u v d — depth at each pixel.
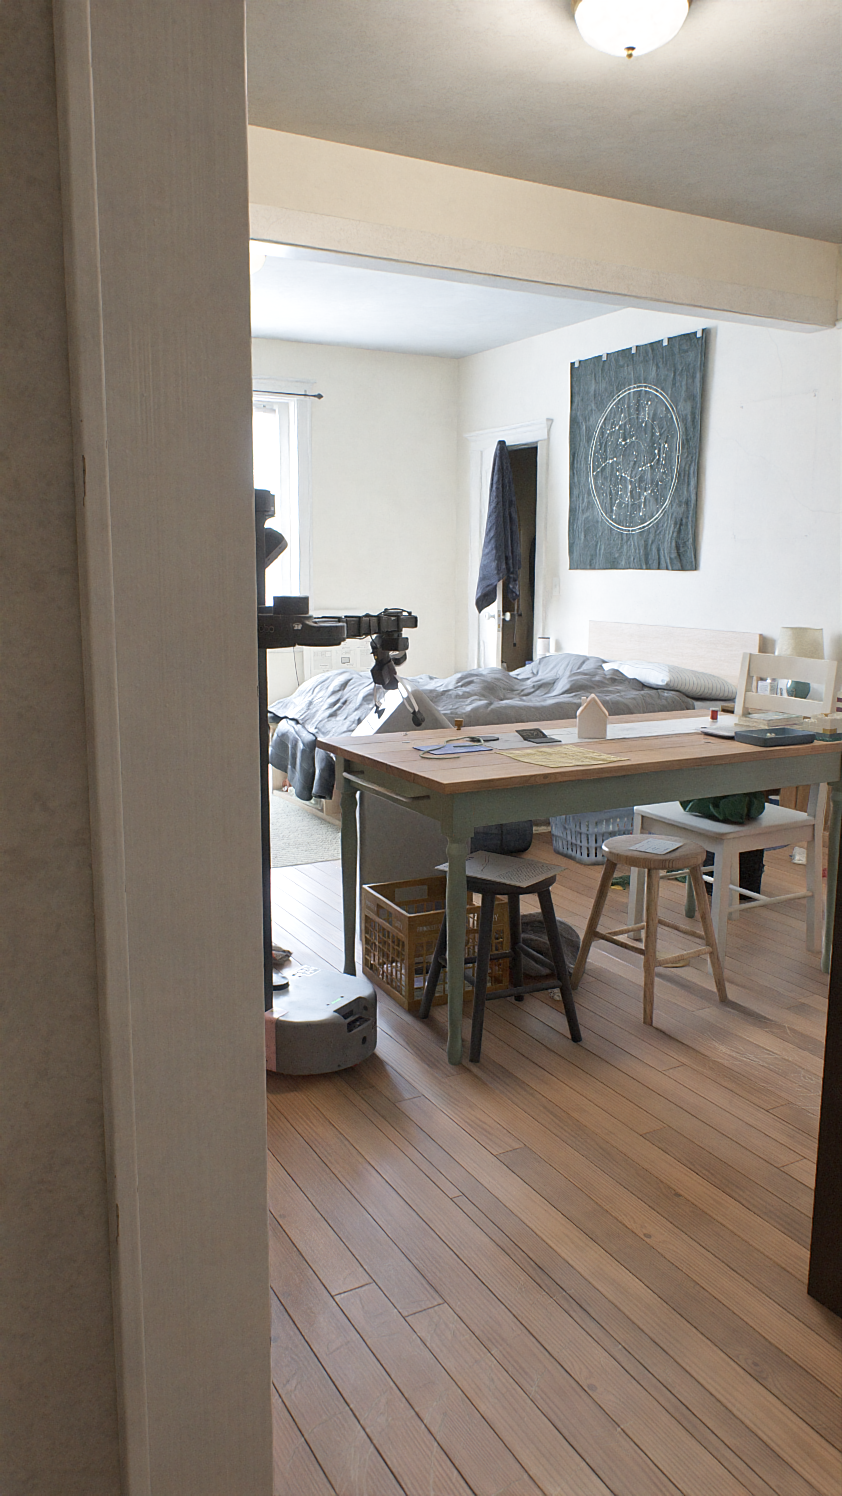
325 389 7.665
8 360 0.675
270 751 5.749
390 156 4.041
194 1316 0.816
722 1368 1.755
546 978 3.398
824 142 3.909
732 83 3.434
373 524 7.995
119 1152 0.762
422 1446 1.596
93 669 0.704
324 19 3.043
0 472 0.683
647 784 2.968
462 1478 1.541
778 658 3.700
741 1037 2.982
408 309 6.526
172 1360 0.813
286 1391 1.700
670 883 4.415
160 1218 0.791
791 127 3.776
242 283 0.717
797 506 5.482
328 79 3.421
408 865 3.637
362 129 3.815
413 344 7.573
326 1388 1.707
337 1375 1.735
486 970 2.831
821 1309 1.894
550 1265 2.009
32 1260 0.770
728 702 5.731
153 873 0.749
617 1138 2.455
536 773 2.733
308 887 4.333
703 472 6.027
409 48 3.212
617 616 6.757
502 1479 1.539
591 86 3.461
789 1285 1.957
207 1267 0.815
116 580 0.708
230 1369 0.838
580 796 2.864
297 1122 2.516
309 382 7.557
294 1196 2.223
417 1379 1.727
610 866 3.216
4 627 0.698
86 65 0.648
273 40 3.168
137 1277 0.783
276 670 7.808
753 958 3.581
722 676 5.948
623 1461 1.571
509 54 3.246
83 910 0.749
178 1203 0.796
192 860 0.761
